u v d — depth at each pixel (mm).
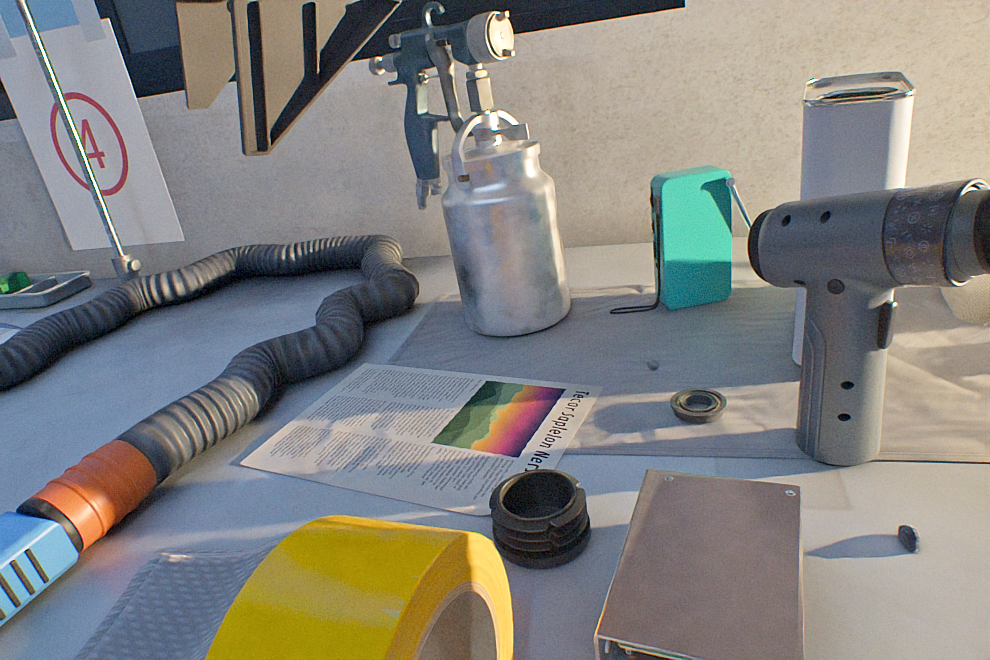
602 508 353
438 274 754
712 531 279
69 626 330
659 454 387
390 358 565
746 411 413
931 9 616
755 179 719
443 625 234
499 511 324
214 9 346
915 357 440
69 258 1017
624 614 247
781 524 277
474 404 471
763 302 554
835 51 649
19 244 1031
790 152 698
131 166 914
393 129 797
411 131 574
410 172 815
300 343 534
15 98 914
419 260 814
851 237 298
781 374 446
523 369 510
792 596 243
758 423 399
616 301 604
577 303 613
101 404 569
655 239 561
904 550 296
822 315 327
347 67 779
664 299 563
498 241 527
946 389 401
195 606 324
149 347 680
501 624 232
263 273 844
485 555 217
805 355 347
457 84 755
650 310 574
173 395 564
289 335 540
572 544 320
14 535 345
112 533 396
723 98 692
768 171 712
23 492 455
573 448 405
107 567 368
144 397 569
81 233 988
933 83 640
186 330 710
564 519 312
